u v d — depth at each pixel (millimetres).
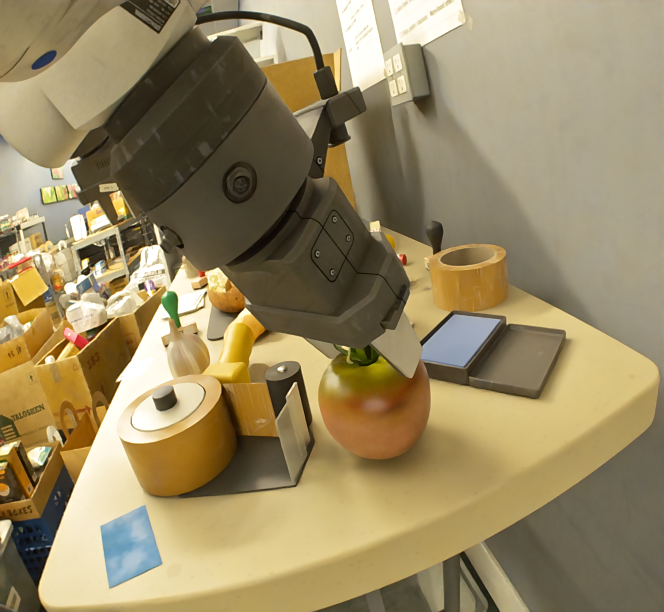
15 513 1055
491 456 287
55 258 3708
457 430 326
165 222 188
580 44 345
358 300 218
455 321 467
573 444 270
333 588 251
